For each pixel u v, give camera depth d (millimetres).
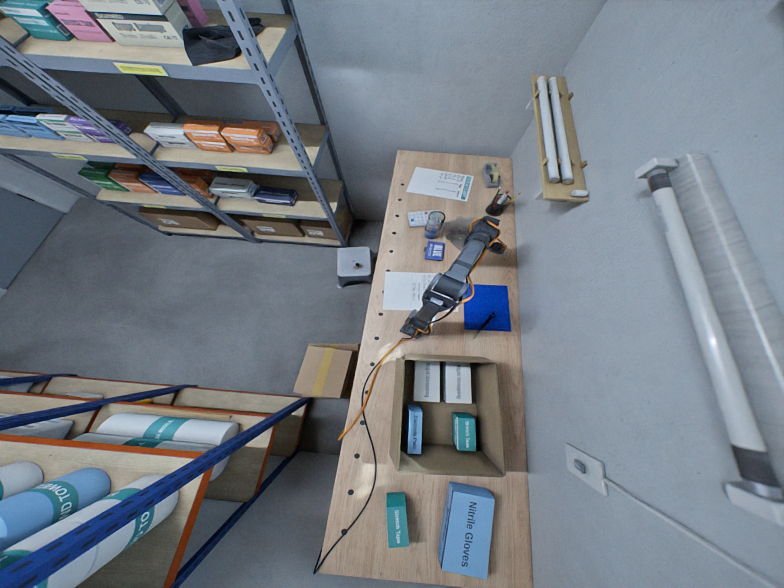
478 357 808
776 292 326
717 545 347
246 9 833
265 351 1747
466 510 711
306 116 1216
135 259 1995
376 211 2029
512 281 1045
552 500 673
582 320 658
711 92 433
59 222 2112
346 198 1878
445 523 720
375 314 981
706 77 445
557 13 779
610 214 615
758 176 359
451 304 611
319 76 1026
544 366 791
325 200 1363
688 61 480
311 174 1150
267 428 1056
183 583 679
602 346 583
